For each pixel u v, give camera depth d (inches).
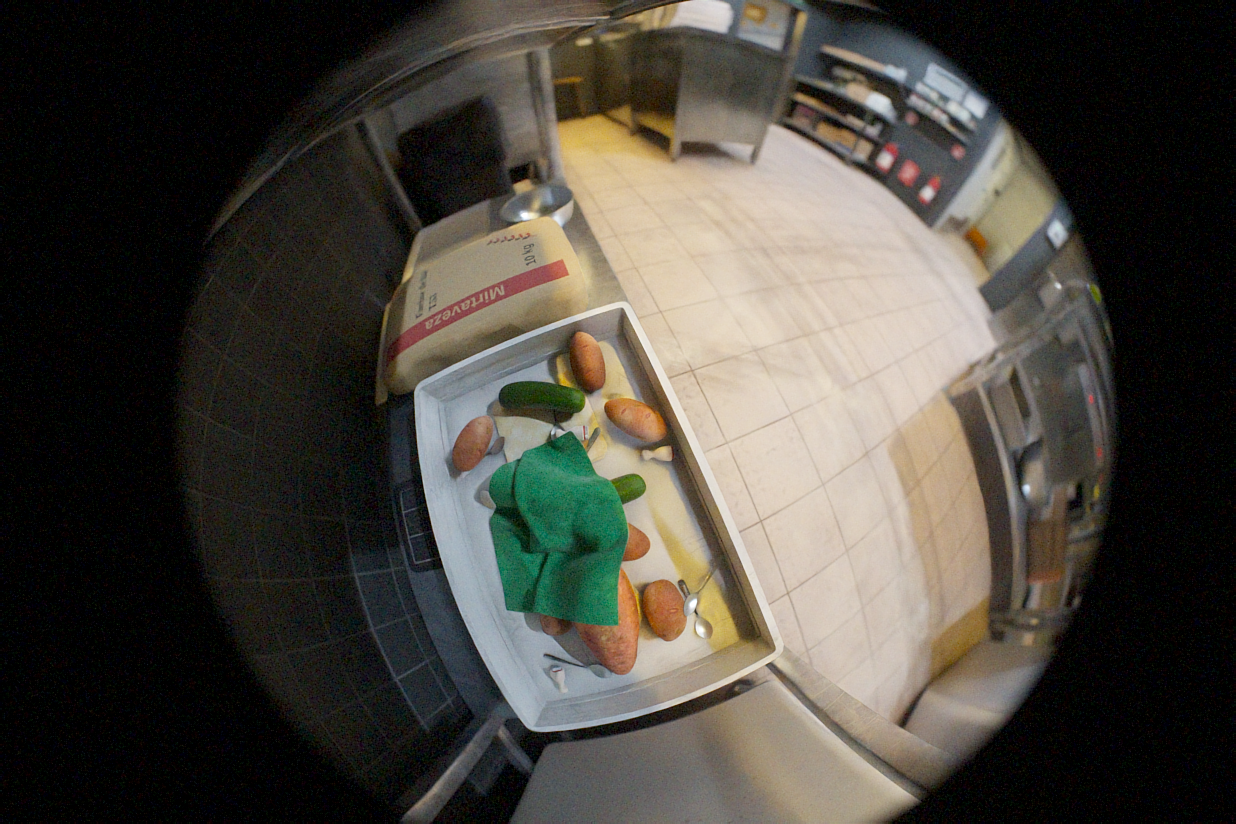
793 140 70.55
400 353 14.44
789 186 46.86
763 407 27.30
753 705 12.88
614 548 12.31
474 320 15.43
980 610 16.32
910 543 22.37
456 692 11.69
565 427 17.09
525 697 9.98
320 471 10.07
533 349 17.17
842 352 30.33
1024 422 17.59
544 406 16.17
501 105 22.64
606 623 10.31
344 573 9.02
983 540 21.19
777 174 49.16
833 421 27.14
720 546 15.23
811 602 20.87
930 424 27.74
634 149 49.36
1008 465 17.75
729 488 24.60
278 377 7.03
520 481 13.46
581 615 10.56
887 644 18.02
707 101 31.57
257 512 3.80
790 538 23.10
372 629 8.76
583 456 16.29
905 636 18.00
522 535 14.14
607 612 10.58
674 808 4.41
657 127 42.61
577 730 15.61
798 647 19.23
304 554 6.41
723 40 15.85
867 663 17.45
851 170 66.00
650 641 13.24
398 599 12.73
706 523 15.72
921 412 28.27
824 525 23.48
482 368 16.40
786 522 23.61
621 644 10.57
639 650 13.01
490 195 31.28
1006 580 16.84
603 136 54.06
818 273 35.24
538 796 5.27
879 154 57.11
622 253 33.91
